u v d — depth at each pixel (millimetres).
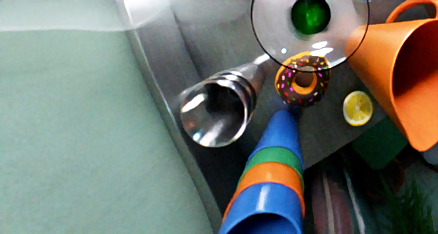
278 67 290
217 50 272
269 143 177
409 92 223
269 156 155
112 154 127
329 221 276
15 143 107
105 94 137
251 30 291
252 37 289
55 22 134
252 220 133
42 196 107
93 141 123
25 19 126
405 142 750
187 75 230
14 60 116
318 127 286
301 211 119
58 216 109
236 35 284
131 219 125
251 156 165
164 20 234
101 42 150
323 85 265
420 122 162
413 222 603
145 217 130
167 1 260
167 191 145
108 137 128
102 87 137
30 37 123
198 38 268
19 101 112
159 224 135
